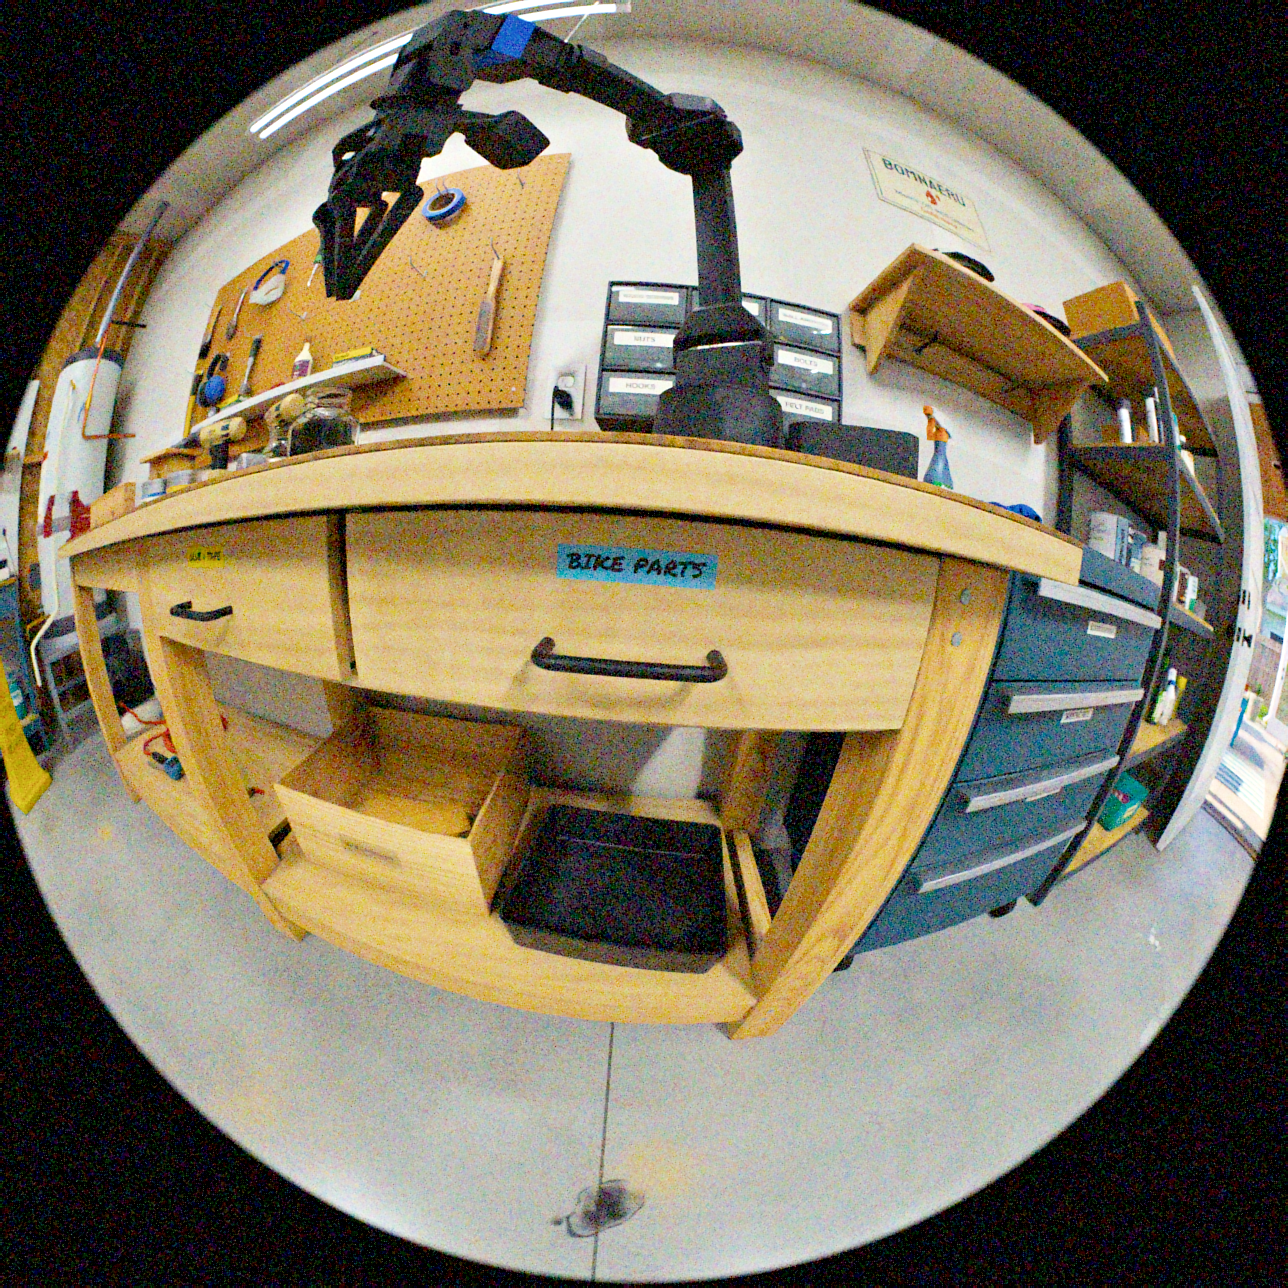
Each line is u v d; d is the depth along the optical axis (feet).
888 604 0.822
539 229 1.958
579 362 2.342
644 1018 1.440
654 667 0.740
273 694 3.077
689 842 2.432
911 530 0.637
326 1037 0.942
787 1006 1.372
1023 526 0.618
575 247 2.079
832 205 1.839
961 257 1.211
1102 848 1.770
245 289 1.769
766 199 1.882
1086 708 1.287
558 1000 1.371
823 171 1.704
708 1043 1.510
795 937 1.243
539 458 0.625
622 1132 0.882
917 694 0.898
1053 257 1.471
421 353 2.227
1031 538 0.623
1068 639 1.191
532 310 2.162
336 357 1.960
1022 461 2.337
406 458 0.623
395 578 0.830
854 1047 1.293
